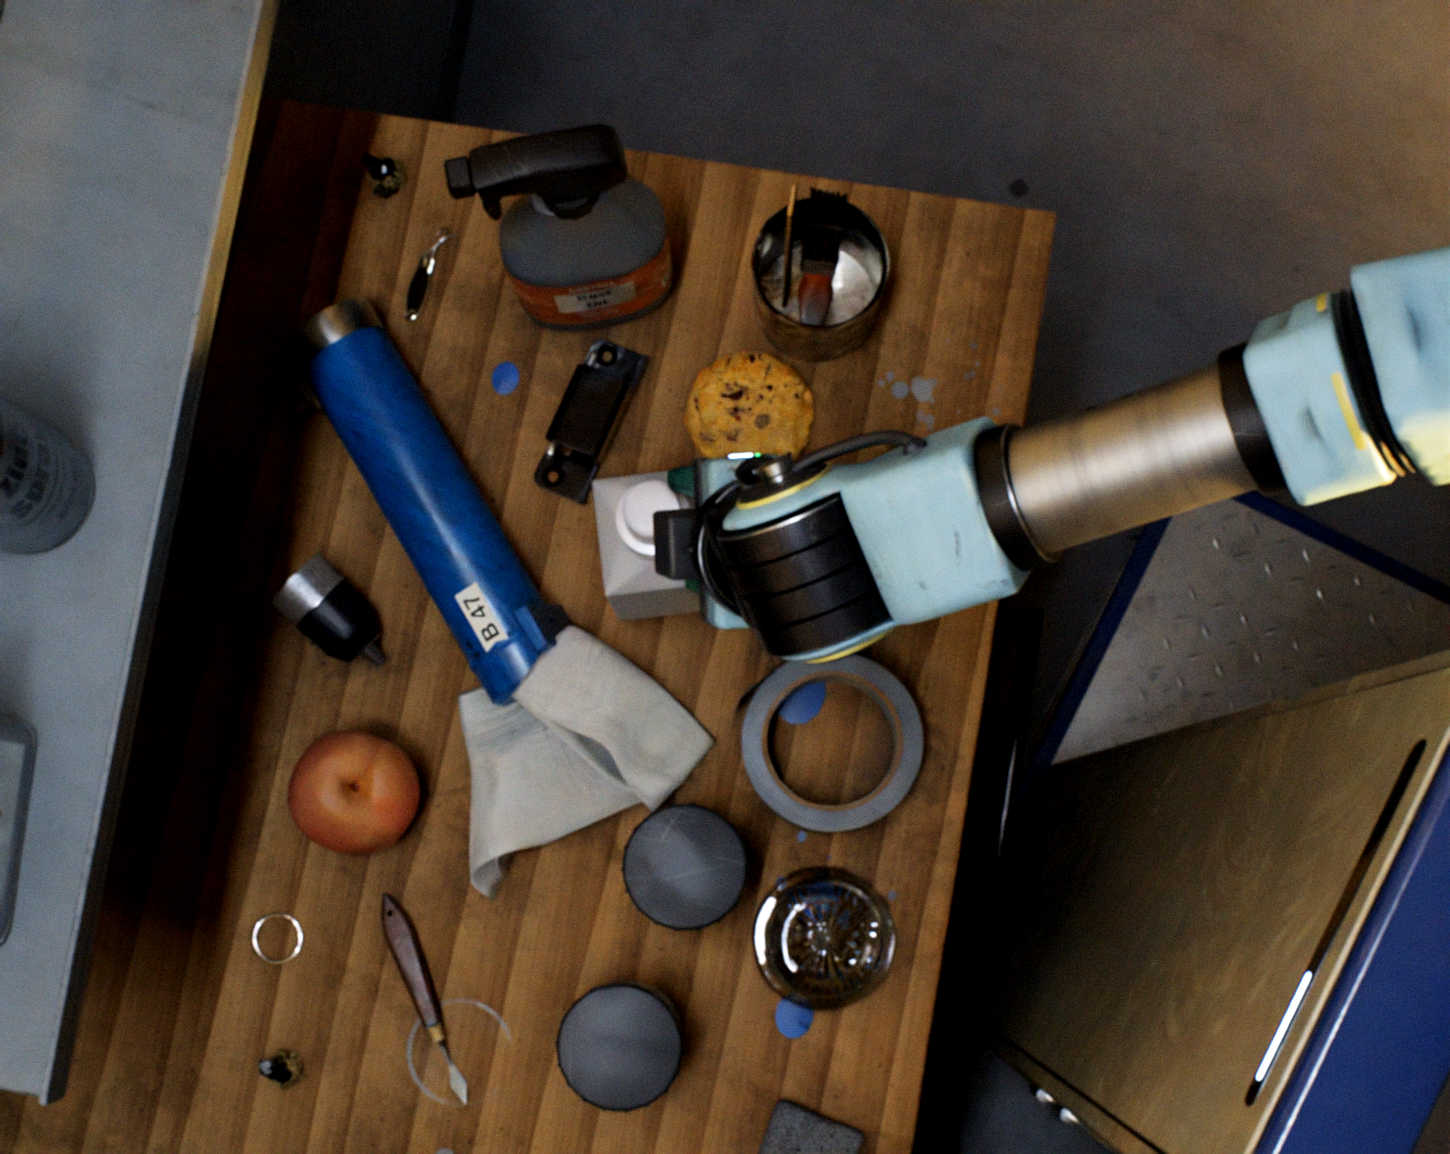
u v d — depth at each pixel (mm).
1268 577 2053
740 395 1341
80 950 1006
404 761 1295
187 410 1035
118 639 1031
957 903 2113
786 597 880
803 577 874
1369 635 2040
